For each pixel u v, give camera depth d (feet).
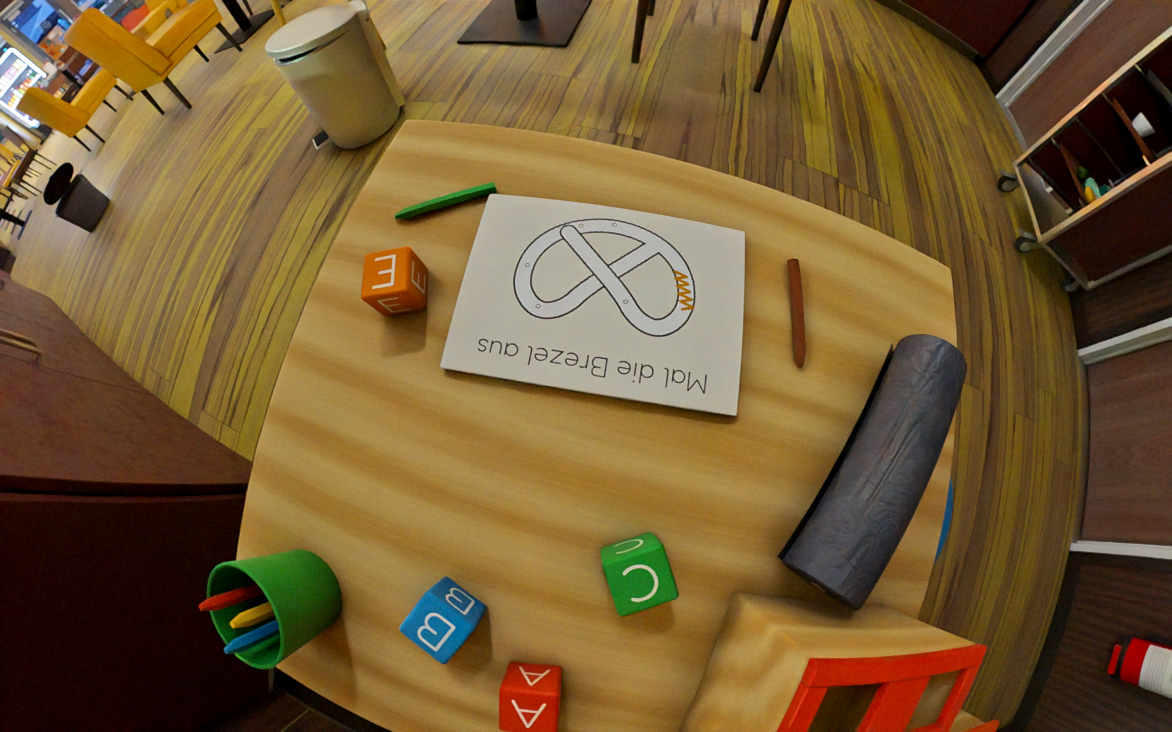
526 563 0.788
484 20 3.457
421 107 3.150
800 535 0.720
